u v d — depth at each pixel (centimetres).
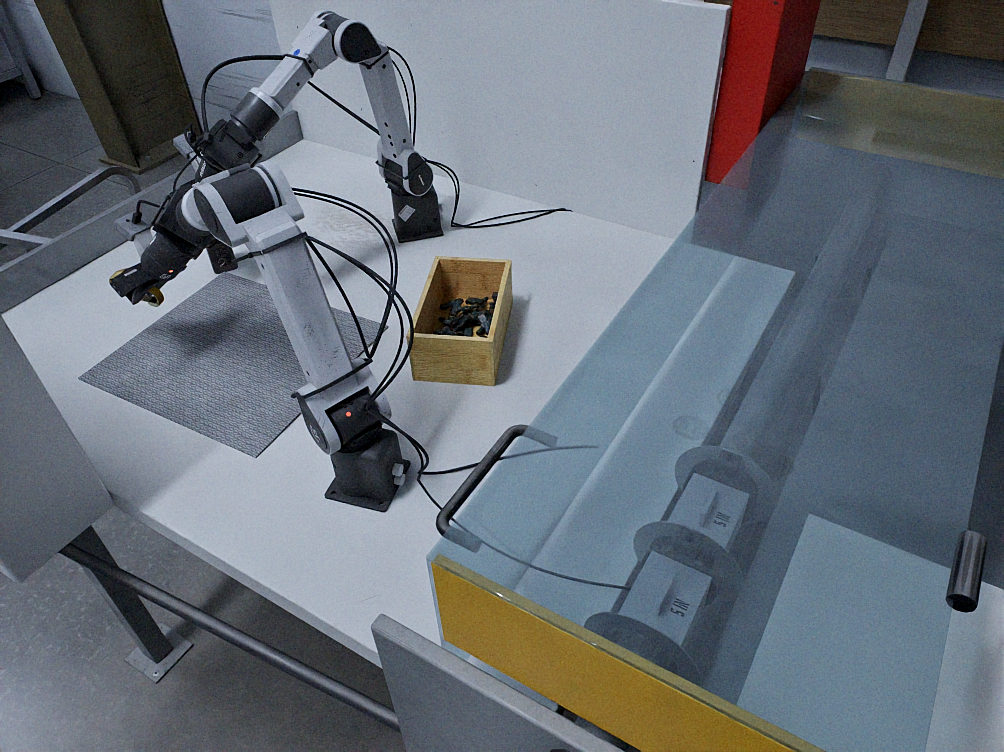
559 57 135.8
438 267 127.1
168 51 389.3
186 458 107.7
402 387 117.3
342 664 189.7
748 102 125.1
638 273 137.8
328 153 177.7
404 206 144.4
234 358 123.0
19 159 406.8
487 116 151.7
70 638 197.3
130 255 147.6
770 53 118.8
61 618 201.7
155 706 183.3
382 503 100.4
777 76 125.3
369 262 143.2
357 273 140.6
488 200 159.1
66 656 193.6
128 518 225.7
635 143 138.1
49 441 92.1
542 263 141.1
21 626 200.3
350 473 97.8
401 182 140.7
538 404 113.5
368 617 88.3
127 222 112.5
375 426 95.7
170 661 190.9
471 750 81.9
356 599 90.1
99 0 357.8
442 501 100.6
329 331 89.2
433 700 78.6
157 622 199.9
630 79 131.3
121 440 110.7
